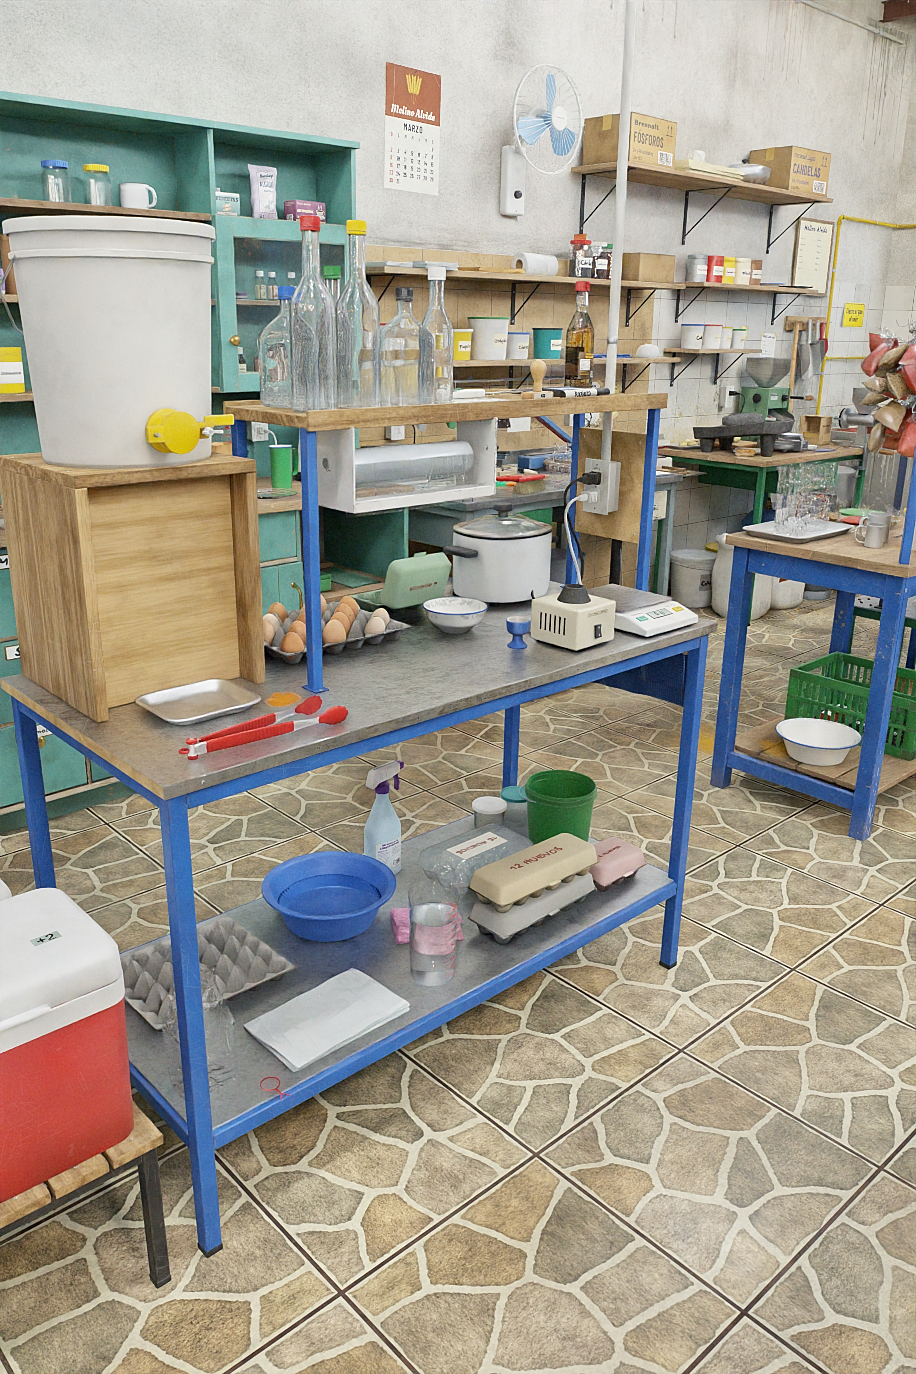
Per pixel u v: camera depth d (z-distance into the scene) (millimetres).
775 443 5465
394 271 3875
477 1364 1541
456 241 4350
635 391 5359
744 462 5187
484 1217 1802
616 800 3408
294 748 1558
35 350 1562
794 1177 1894
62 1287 1653
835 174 6097
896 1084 2132
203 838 3119
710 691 4440
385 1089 2105
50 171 3189
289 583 3532
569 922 2262
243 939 2164
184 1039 1580
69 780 3187
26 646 1809
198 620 1776
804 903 2809
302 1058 1812
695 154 4895
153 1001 1949
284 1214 1802
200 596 1767
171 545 1707
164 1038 1875
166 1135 1974
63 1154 1485
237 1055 1835
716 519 6136
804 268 6082
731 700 3399
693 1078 2146
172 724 1641
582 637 2024
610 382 2272
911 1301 1646
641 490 2299
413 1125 2011
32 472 1629
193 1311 1617
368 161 3972
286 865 2310
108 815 3254
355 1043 1871
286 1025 1895
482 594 2328
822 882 2917
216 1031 1897
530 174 4529
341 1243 1746
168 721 1638
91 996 1446
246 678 1846
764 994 2422
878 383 2872
